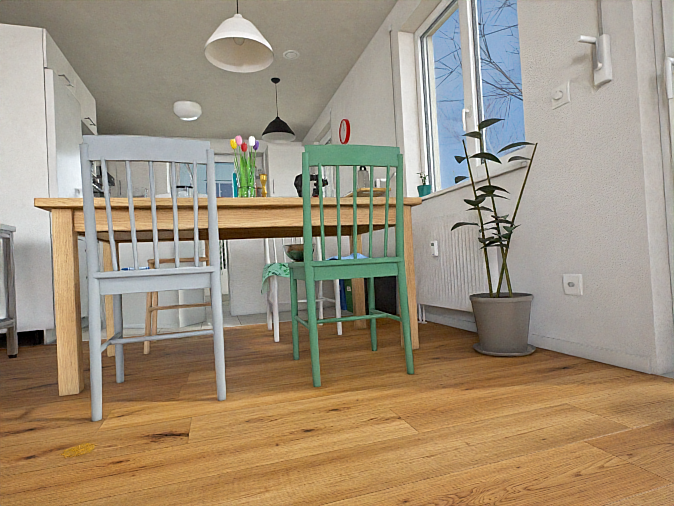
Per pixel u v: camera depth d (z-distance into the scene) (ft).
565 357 5.343
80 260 10.154
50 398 4.755
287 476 2.706
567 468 2.617
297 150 18.689
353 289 8.549
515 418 3.455
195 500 2.481
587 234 5.163
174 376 5.451
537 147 5.882
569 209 5.405
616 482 2.431
